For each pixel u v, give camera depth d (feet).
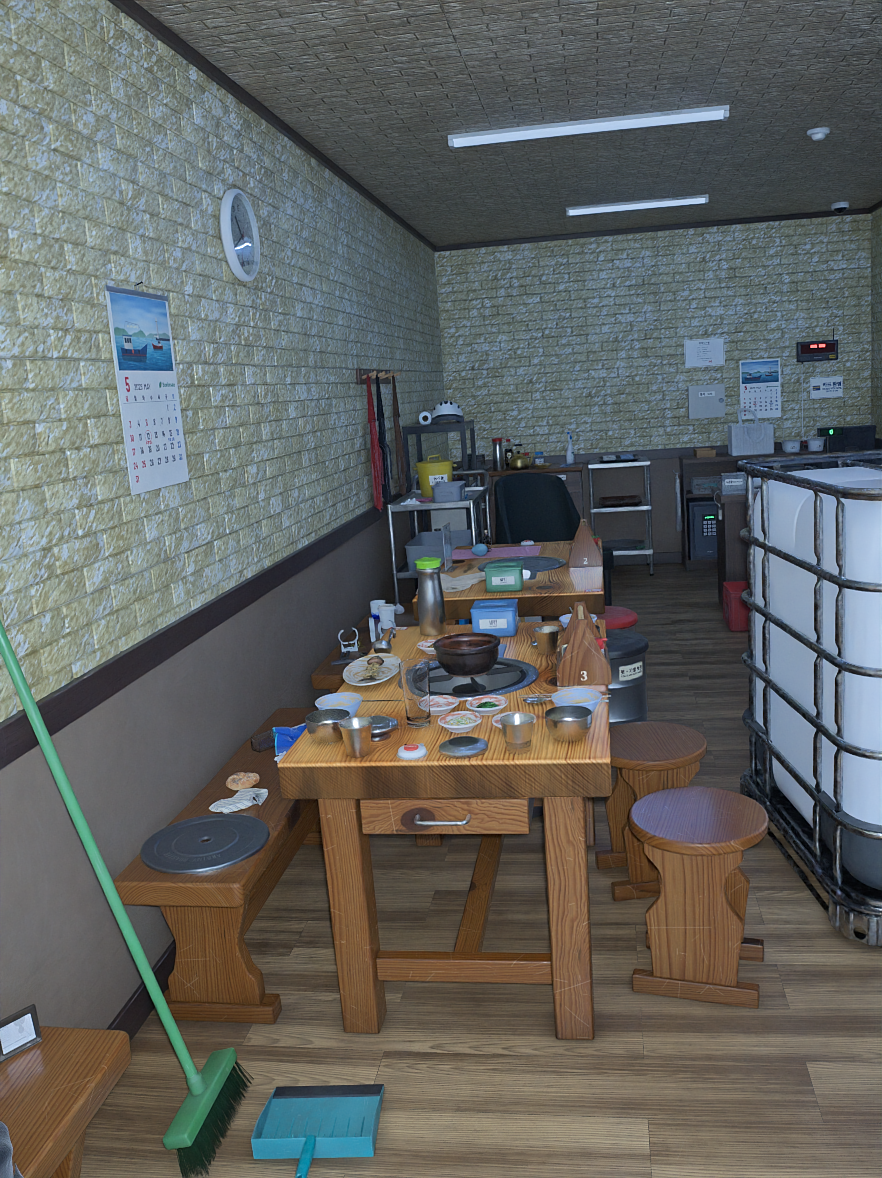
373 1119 6.414
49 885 6.710
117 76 8.171
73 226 7.390
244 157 11.200
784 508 9.337
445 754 6.801
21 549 6.576
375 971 7.483
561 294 24.533
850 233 23.229
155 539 8.650
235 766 9.461
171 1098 6.960
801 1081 6.648
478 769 6.697
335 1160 6.275
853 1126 6.194
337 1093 6.880
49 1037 5.452
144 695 8.260
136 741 8.080
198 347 9.698
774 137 15.298
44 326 6.990
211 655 9.713
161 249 8.928
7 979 6.173
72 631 7.222
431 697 7.924
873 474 9.279
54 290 7.097
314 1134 6.508
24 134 6.766
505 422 25.406
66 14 7.383
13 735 6.281
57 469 7.064
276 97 11.496
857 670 7.729
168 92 9.175
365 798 6.875
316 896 9.744
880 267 22.564
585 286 24.411
